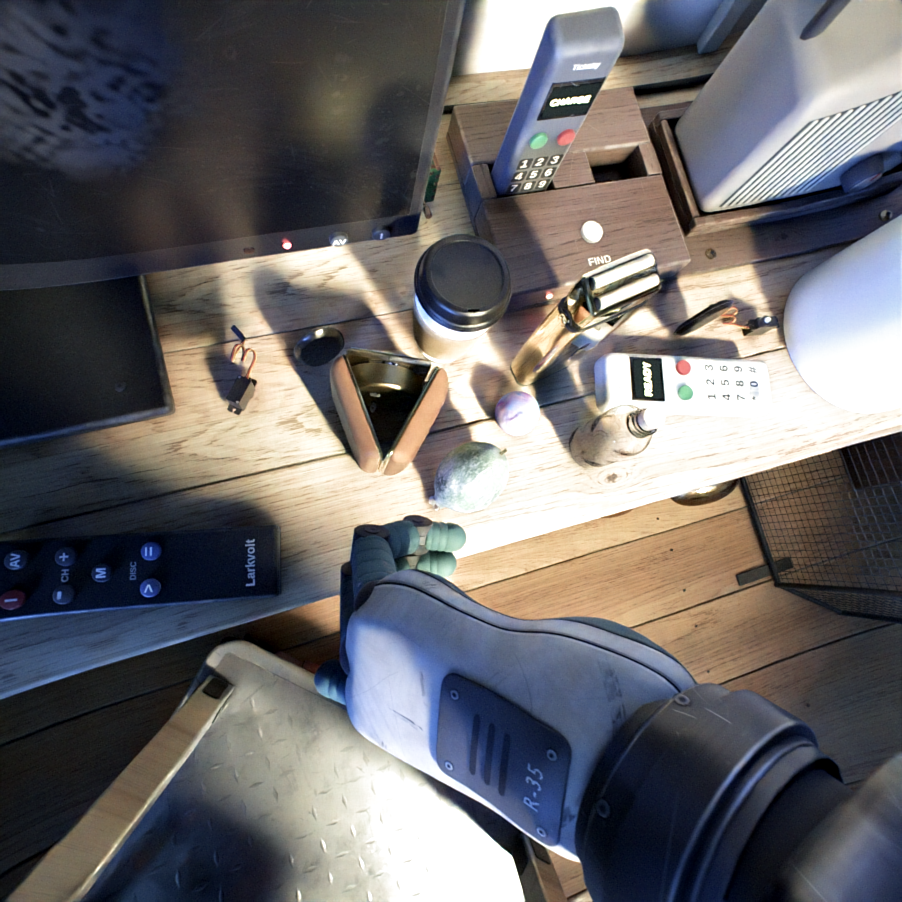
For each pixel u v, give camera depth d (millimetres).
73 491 385
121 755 812
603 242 456
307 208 339
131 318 398
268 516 406
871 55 395
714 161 467
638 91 527
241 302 428
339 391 360
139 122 251
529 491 447
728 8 518
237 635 866
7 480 379
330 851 706
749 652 1022
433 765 166
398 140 303
